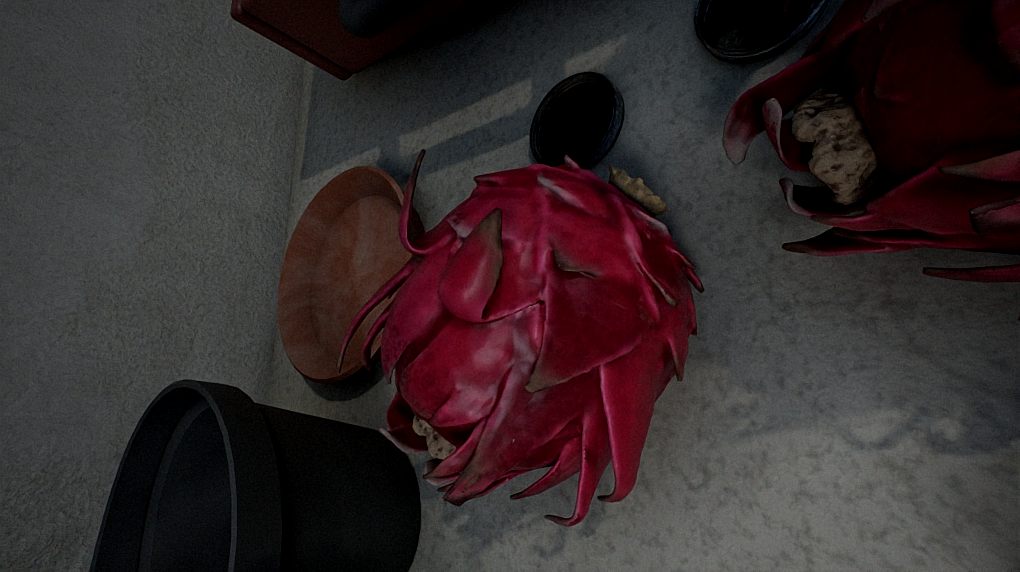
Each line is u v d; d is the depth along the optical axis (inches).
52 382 11.60
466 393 5.66
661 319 5.88
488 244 5.09
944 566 5.62
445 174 11.74
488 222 5.05
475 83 11.70
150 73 14.11
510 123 10.77
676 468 7.40
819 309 6.68
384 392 11.59
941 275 4.57
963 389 5.73
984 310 5.76
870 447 6.09
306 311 13.66
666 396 7.68
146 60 14.09
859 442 6.16
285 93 17.22
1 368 11.13
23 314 11.45
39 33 12.63
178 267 13.89
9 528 11.00
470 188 11.15
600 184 6.29
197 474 10.45
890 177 4.63
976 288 5.82
